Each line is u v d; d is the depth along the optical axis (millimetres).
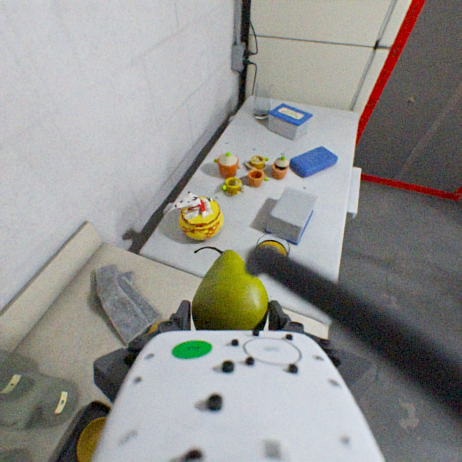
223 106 1265
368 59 1046
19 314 513
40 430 444
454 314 1413
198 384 97
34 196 484
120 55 577
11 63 388
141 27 612
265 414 81
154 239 731
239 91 1428
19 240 481
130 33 586
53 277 566
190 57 853
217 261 230
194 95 955
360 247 1698
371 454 72
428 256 1645
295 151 976
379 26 958
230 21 1060
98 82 543
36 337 541
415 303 1456
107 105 584
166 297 590
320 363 115
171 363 113
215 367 107
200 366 109
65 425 447
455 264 1605
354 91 1149
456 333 1351
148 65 673
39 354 520
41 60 426
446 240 1719
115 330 546
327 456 69
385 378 1231
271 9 1042
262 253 53
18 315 512
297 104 1203
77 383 486
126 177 722
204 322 197
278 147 994
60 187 531
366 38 998
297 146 995
